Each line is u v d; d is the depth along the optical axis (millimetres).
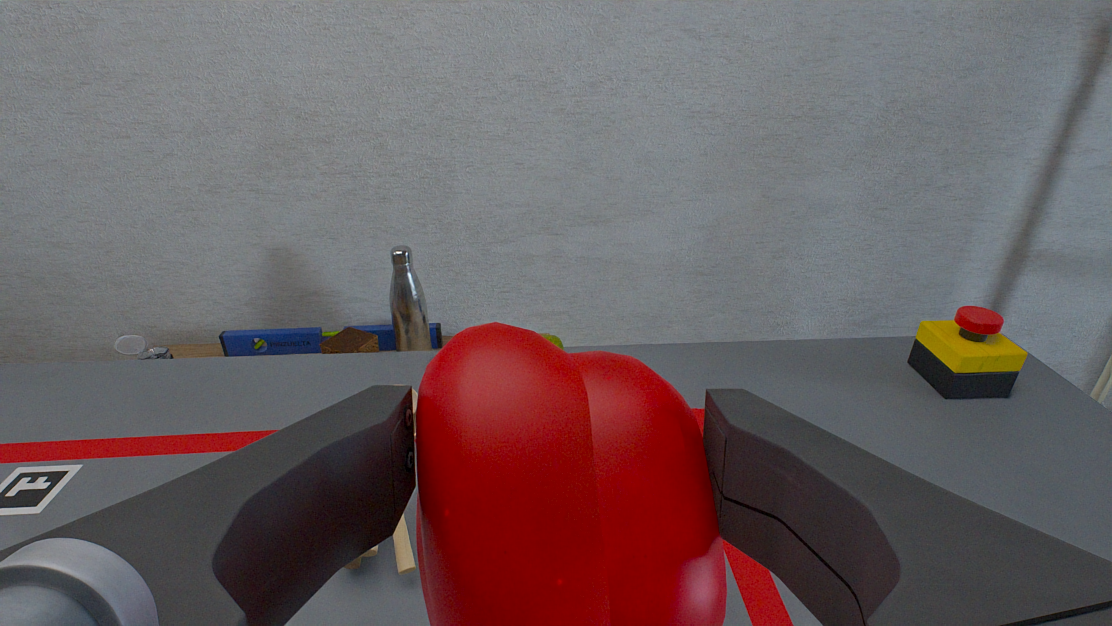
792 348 678
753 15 1059
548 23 1044
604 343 1372
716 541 121
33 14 989
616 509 116
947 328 613
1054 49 1120
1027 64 1130
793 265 1306
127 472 503
